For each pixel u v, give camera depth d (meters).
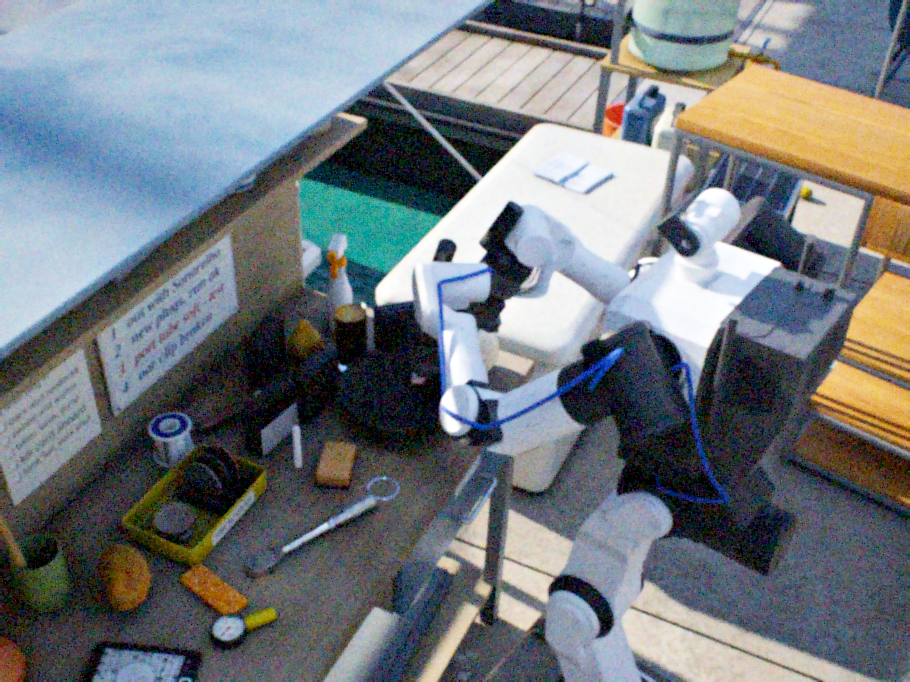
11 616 1.621
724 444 1.501
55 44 1.467
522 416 1.457
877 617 2.747
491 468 2.143
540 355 2.673
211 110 1.316
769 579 2.836
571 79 5.476
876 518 3.032
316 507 1.826
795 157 2.702
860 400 3.058
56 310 0.970
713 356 1.410
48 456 1.728
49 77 1.378
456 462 1.928
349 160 5.722
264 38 1.511
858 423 2.976
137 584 1.596
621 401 1.347
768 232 1.616
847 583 2.835
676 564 2.867
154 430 1.868
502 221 1.783
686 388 1.444
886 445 2.945
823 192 4.590
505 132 5.076
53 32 1.501
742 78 3.086
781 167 2.739
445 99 5.161
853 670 2.612
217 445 1.808
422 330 1.757
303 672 1.559
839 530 2.989
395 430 1.895
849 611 2.759
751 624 2.714
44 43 1.468
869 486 3.055
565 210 3.175
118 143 1.236
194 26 1.539
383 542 1.767
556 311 2.752
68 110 1.302
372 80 1.407
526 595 2.764
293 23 1.562
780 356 1.368
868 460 3.133
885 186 2.589
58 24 1.526
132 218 1.102
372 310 2.300
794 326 1.408
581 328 2.708
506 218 1.779
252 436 1.896
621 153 3.490
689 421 1.492
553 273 2.896
